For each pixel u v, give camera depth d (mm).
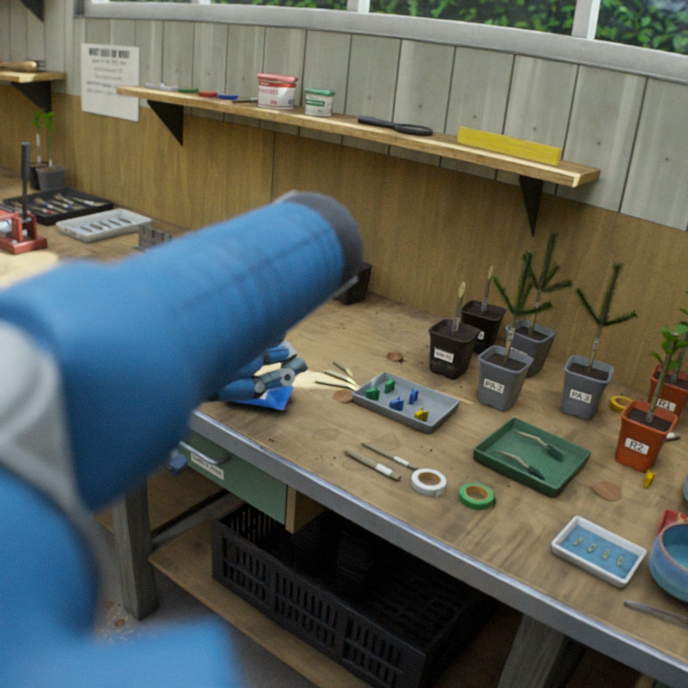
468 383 1403
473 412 1299
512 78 1414
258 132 1887
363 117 1545
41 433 256
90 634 230
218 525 1589
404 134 1464
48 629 190
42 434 257
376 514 1009
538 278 1409
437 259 1670
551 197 1448
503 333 1622
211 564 1738
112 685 182
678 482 1139
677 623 833
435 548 959
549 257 1368
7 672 173
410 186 1652
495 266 1581
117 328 316
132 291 337
